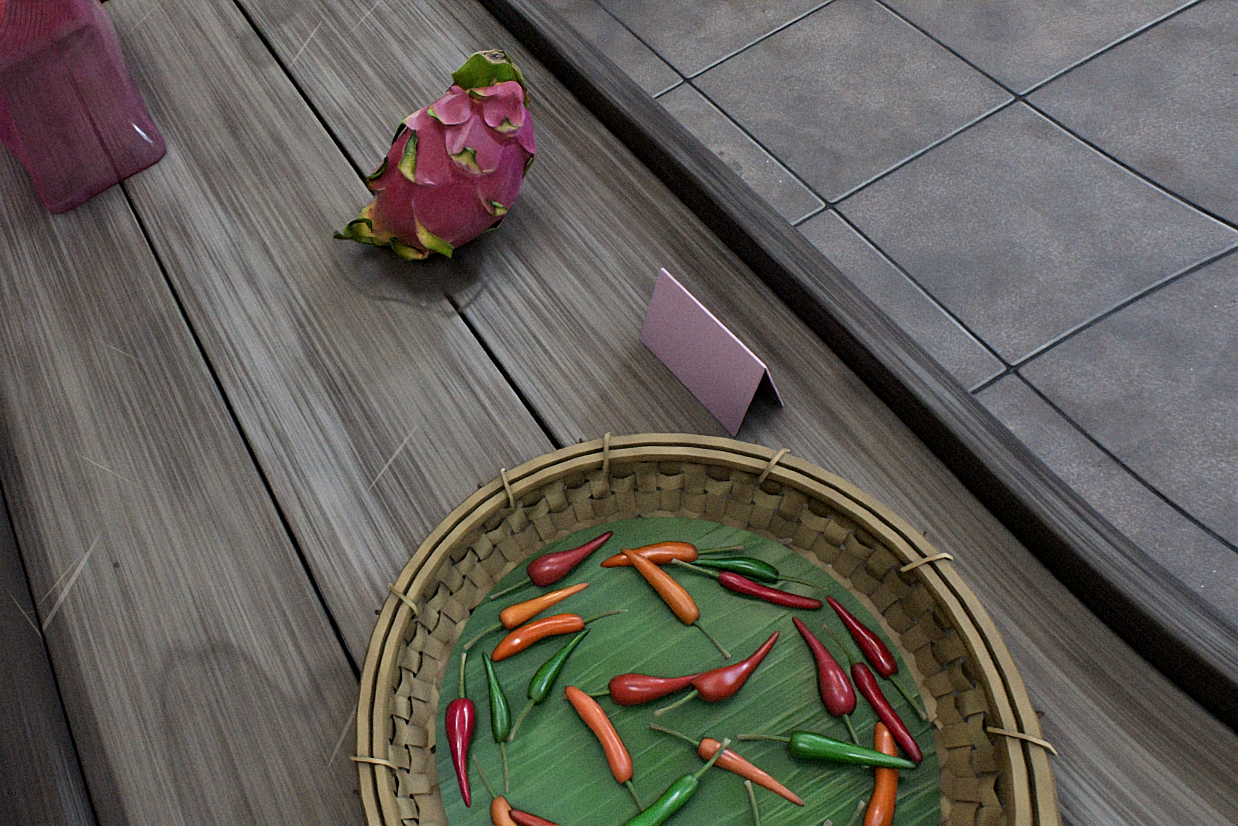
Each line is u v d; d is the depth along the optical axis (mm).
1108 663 397
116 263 664
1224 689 374
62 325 647
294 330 595
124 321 635
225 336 607
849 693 404
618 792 415
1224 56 1305
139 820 466
